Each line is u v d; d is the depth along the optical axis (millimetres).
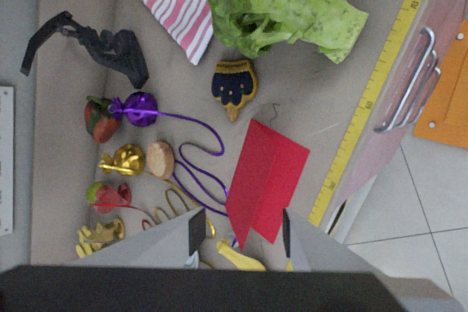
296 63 368
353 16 269
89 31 517
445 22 579
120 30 576
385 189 1139
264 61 397
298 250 102
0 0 482
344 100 336
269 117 401
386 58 303
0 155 574
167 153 525
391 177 1120
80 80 617
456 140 972
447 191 1013
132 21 575
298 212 390
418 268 1097
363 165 558
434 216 1046
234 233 453
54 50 555
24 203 661
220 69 436
